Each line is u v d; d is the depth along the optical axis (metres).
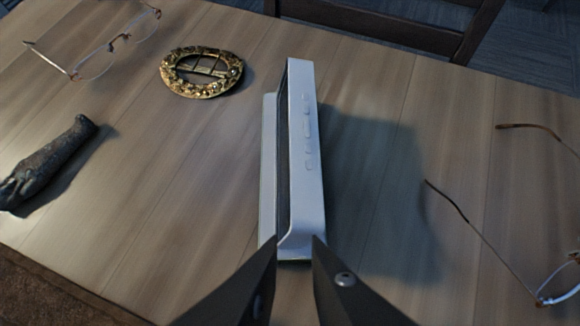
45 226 0.253
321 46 0.353
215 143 0.291
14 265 0.234
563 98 0.312
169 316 0.220
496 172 0.272
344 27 0.590
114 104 0.316
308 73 0.239
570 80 1.299
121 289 0.229
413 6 1.551
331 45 0.353
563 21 1.489
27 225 0.254
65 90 0.327
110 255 0.241
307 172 0.196
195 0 0.399
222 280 0.231
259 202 0.244
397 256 0.238
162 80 0.331
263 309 0.092
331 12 0.577
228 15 0.383
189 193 0.266
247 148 0.288
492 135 0.291
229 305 0.074
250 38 0.361
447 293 0.224
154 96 0.320
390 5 1.556
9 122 0.307
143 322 0.214
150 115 0.308
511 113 0.303
